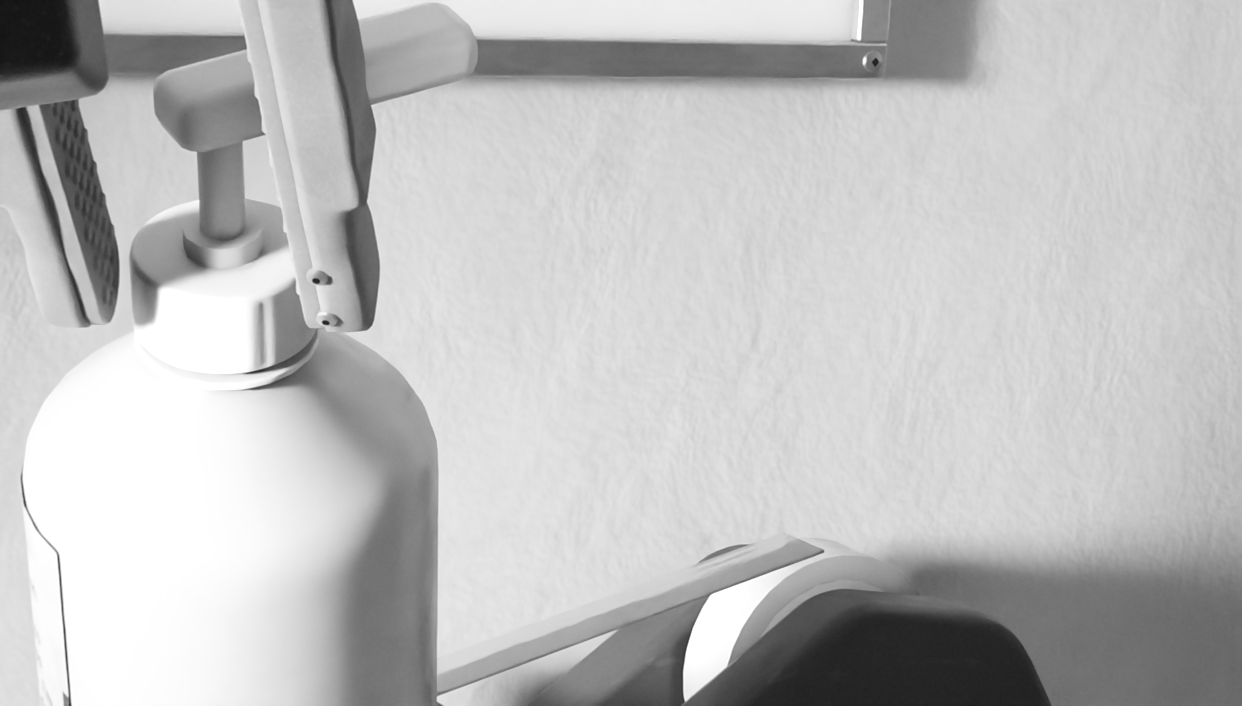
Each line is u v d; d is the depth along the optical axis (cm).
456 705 85.7
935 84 89.8
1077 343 94.3
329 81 49.5
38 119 50.6
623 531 87.4
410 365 83.0
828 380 89.9
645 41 82.9
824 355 89.7
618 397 86.4
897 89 89.2
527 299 84.4
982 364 92.6
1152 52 93.6
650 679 83.0
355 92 50.5
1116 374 95.3
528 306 84.4
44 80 37.2
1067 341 94.1
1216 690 99.8
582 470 86.3
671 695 83.5
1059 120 92.3
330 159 51.0
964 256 91.5
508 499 85.3
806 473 90.1
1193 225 95.7
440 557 84.5
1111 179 93.7
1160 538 97.4
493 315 84.0
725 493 88.8
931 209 90.6
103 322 54.9
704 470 88.3
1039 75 91.6
